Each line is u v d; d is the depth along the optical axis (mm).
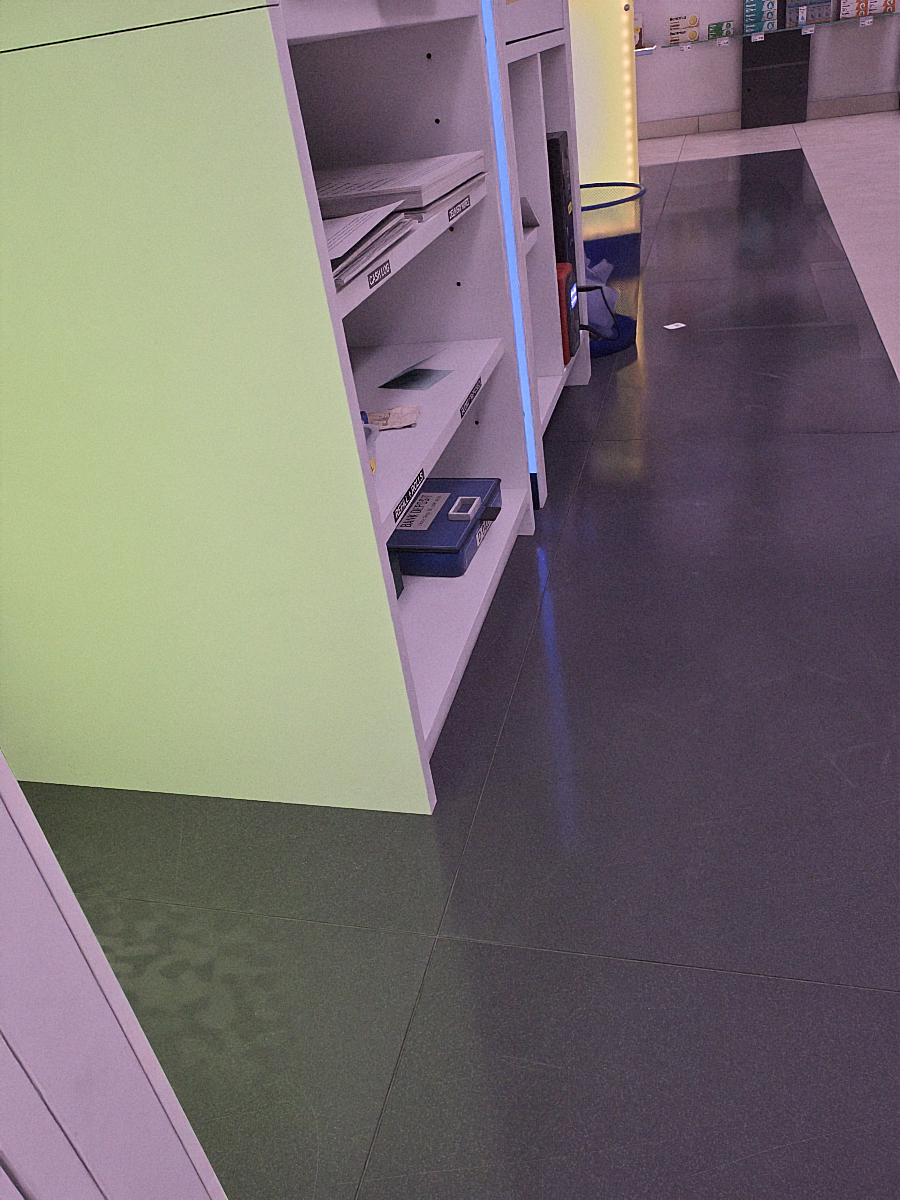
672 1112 609
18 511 792
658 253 2631
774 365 1751
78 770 961
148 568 790
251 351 659
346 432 675
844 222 2647
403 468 857
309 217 598
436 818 864
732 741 899
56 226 644
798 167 3490
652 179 3702
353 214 890
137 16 558
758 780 850
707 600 1111
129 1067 364
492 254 1116
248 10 543
